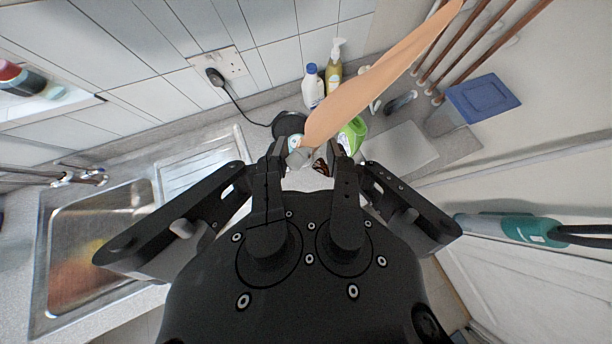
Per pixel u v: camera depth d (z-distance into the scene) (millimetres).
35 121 379
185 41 365
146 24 318
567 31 357
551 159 414
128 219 669
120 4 285
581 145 368
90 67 340
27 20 264
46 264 457
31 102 373
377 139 590
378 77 97
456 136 607
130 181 533
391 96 658
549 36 379
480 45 495
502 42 410
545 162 467
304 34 462
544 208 511
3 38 271
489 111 434
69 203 508
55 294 449
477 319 1126
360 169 95
